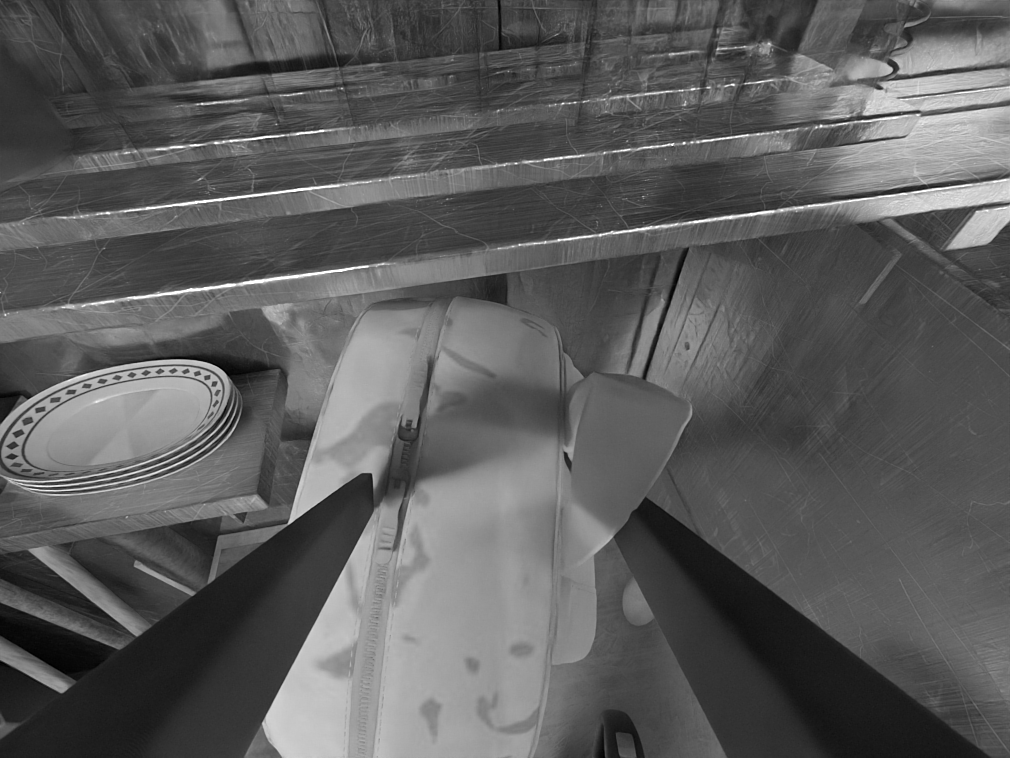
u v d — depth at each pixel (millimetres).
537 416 188
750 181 190
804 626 75
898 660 323
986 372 242
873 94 245
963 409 256
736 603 82
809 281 264
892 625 324
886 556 320
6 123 278
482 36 334
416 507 165
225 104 290
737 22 355
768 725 65
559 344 223
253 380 534
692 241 181
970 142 204
